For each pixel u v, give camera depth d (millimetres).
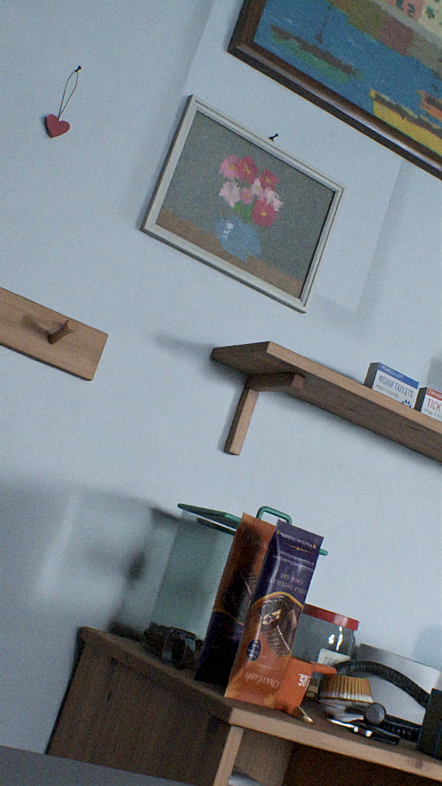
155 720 1175
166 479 1499
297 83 1590
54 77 1430
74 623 1430
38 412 1411
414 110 1710
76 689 1390
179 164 1510
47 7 1427
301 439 1608
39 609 1406
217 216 1538
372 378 1547
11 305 1376
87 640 1388
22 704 1393
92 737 1296
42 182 1419
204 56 1540
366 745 1103
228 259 1546
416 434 1579
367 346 1670
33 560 1404
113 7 1473
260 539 1212
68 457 1430
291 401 1601
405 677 1475
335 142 1648
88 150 1451
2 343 1371
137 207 1485
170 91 1513
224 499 1543
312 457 1617
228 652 1183
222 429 1543
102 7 1465
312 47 1617
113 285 1465
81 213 1445
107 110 1466
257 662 1105
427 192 1734
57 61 1432
